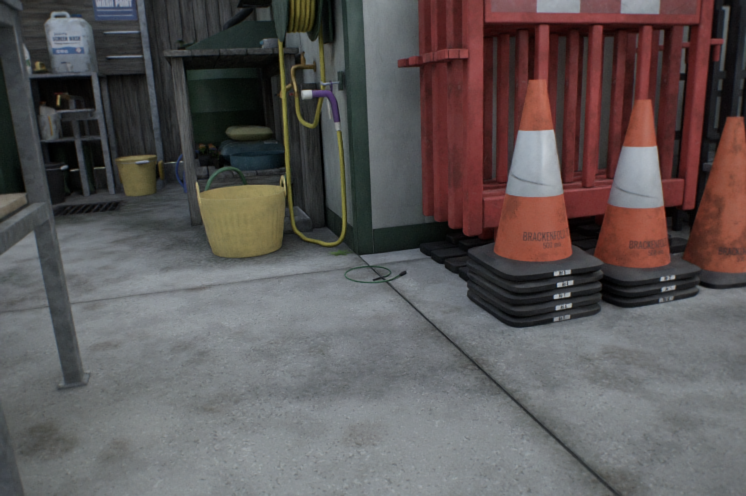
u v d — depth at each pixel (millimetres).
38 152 1130
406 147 2152
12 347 1469
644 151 1567
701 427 996
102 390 1225
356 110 2058
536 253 1480
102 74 4084
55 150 4083
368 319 1560
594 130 1853
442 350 1351
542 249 1477
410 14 2037
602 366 1236
